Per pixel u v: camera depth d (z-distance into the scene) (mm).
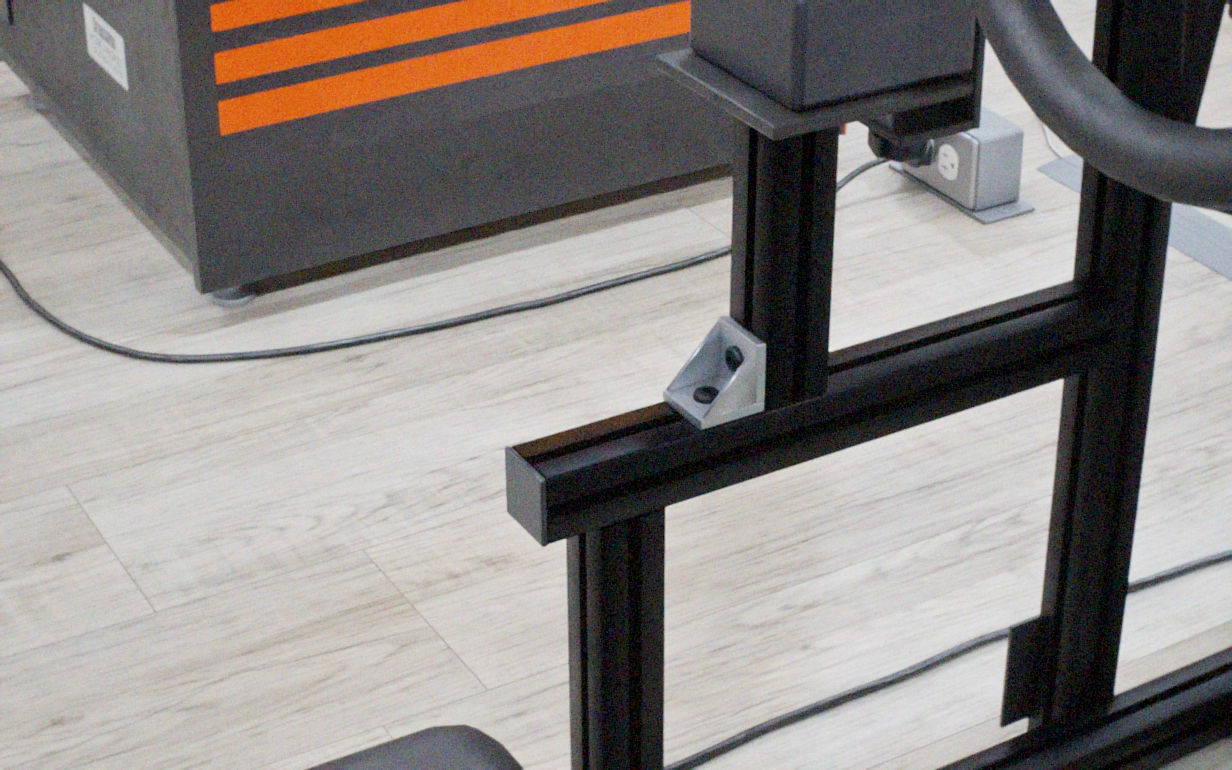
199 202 1995
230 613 1687
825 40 1124
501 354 2021
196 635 1663
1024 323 1332
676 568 1734
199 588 1715
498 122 2114
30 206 2295
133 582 1721
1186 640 1645
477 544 1764
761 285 1220
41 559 1748
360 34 2005
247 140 1993
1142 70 913
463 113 2091
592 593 1253
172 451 1885
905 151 1228
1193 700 1498
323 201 2057
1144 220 1351
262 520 1795
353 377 1988
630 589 1268
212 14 1926
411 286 2134
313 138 2025
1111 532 1454
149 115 2049
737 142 1206
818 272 1225
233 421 1926
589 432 1231
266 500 1820
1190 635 1651
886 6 1134
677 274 2150
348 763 1149
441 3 2032
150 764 1535
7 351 2034
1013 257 2176
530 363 2007
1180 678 1519
